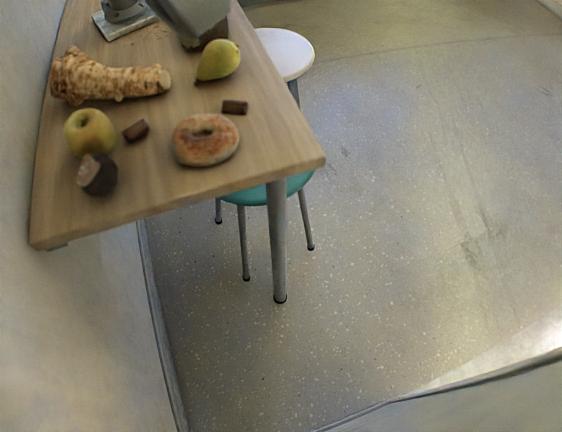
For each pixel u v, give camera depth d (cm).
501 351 104.4
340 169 144.4
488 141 154.5
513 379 35.3
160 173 49.9
